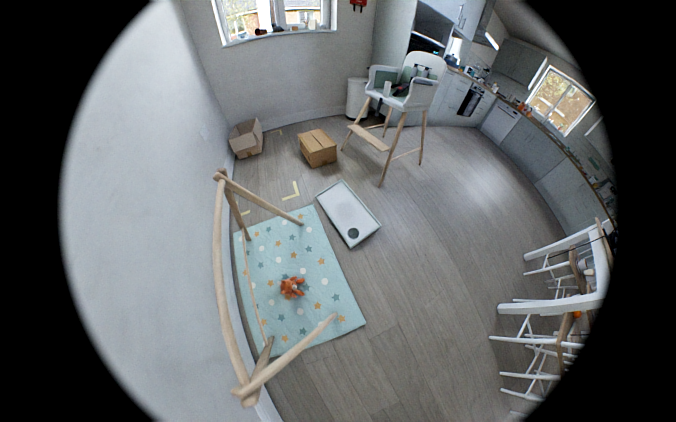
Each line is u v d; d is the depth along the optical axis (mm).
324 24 717
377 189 1009
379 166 1140
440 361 426
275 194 965
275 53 813
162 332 158
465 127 2004
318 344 518
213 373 220
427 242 804
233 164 1142
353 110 1461
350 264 738
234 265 694
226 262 657
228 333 163
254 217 865
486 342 422
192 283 374
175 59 286
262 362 235
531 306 296
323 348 508
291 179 1040
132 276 145
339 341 529
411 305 616
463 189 1064
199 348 244
